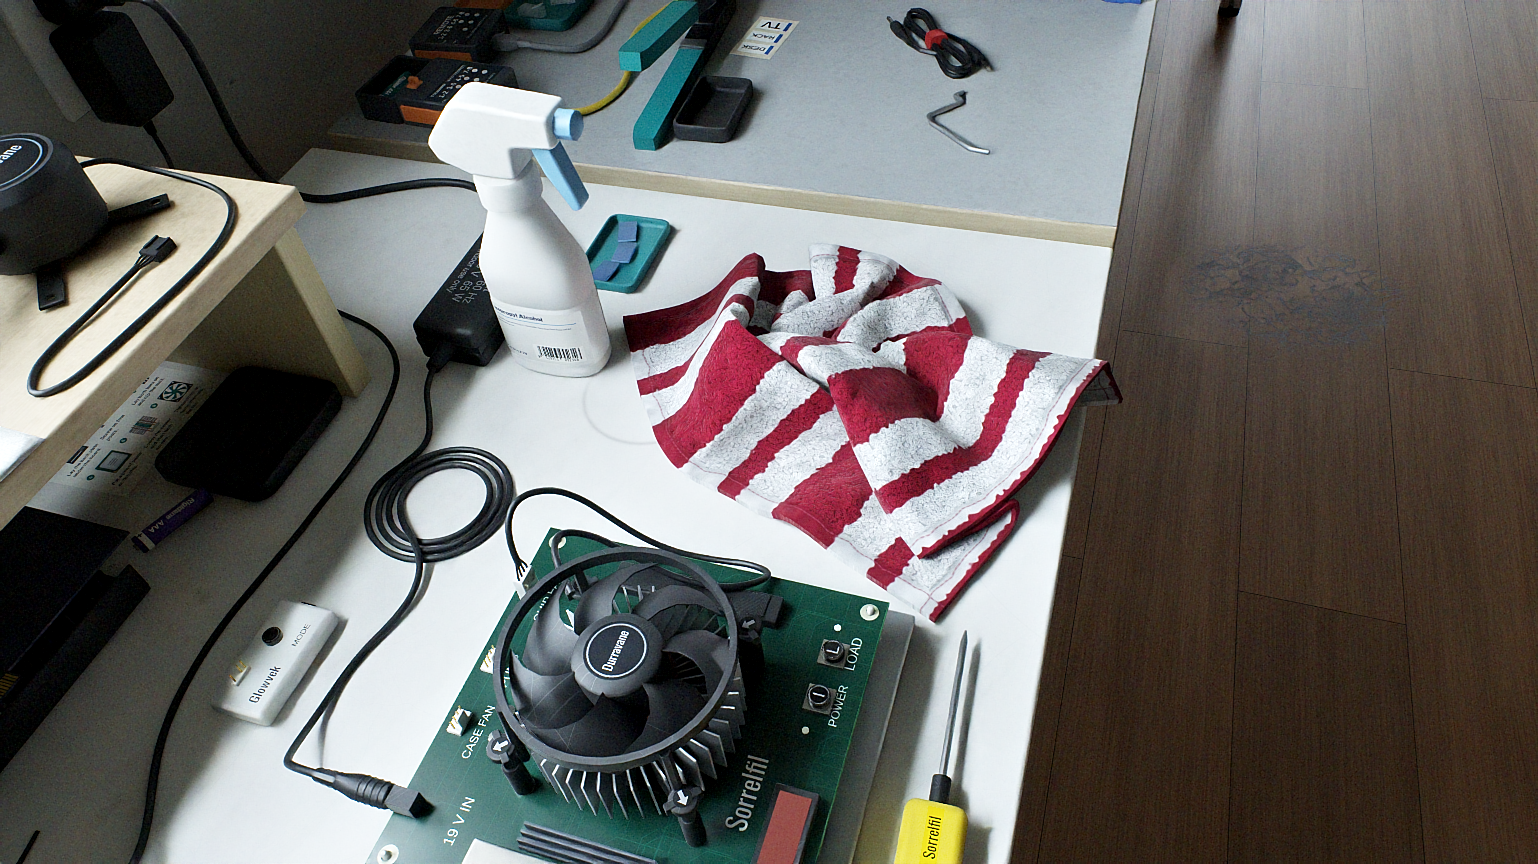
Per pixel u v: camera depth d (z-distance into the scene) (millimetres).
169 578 567
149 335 491
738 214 734
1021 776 456
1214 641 1324
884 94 819
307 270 585
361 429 628
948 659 495
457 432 619
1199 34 2259
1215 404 1578
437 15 913
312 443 619
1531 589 1335
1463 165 1894
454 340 640
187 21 803
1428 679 1268
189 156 825
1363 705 1253
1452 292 1689
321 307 601
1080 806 1203
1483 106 2003
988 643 499
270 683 505
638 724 399
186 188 568
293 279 577
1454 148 1928
